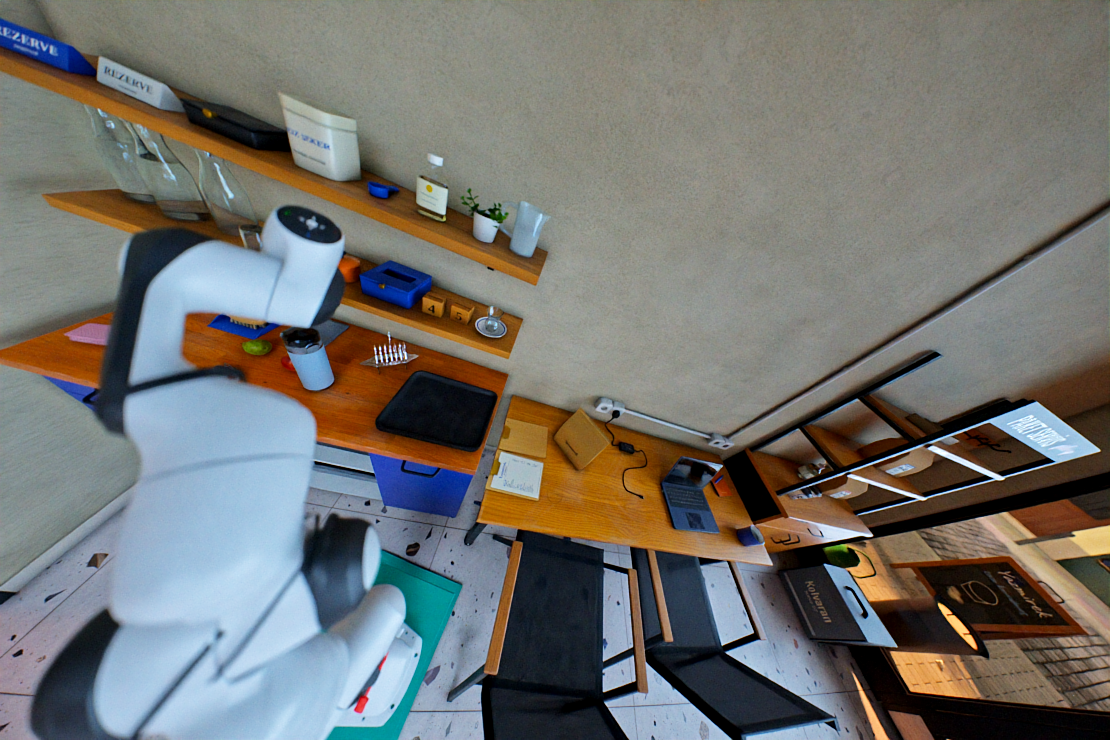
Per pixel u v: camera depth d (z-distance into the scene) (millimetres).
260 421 226
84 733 152
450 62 527
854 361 1048
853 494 1486
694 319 944
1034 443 903
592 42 501
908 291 826
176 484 179
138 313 213
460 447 812
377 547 290
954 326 908
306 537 245
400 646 553
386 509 1264
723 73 521
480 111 580
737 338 995
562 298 909
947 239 711
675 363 1102
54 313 634
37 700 146
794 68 509
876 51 484
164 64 533
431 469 872
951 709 1292
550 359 1119
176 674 175
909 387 1140
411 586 675
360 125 603
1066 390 1107
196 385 213
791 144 592
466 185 683
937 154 585
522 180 670
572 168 648
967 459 1020
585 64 522
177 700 176
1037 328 894
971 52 474
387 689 504
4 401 599
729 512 1310
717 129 582
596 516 1003
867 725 1399
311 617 224
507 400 1340
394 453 746
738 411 1317
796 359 1055
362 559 261
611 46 503
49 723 145
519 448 1080
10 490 648
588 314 950
